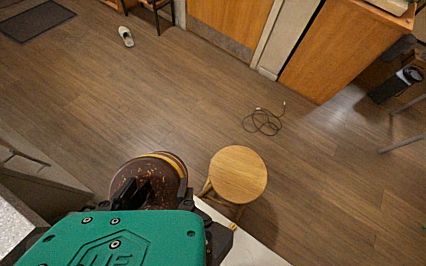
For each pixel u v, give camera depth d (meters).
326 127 1.631
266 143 1.470
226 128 1.478
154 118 1.424
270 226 1.200
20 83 1.391
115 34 1.759
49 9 1.770
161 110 1.464
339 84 1.483
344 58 1.324
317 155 1.490
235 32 1.641
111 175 1.197
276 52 1.562
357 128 1.678
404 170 1.549
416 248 1.274
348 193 1.382
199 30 1.846
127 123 1.373
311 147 1.515
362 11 1.084
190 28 1.891
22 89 1.372
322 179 1.402
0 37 1.550
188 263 0.094
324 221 1.264
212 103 1.567
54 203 0.765
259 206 1.246
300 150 1.487
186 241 0.107
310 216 1.266
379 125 1.734
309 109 1.696
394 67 2.181
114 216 0.121
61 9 1.793
